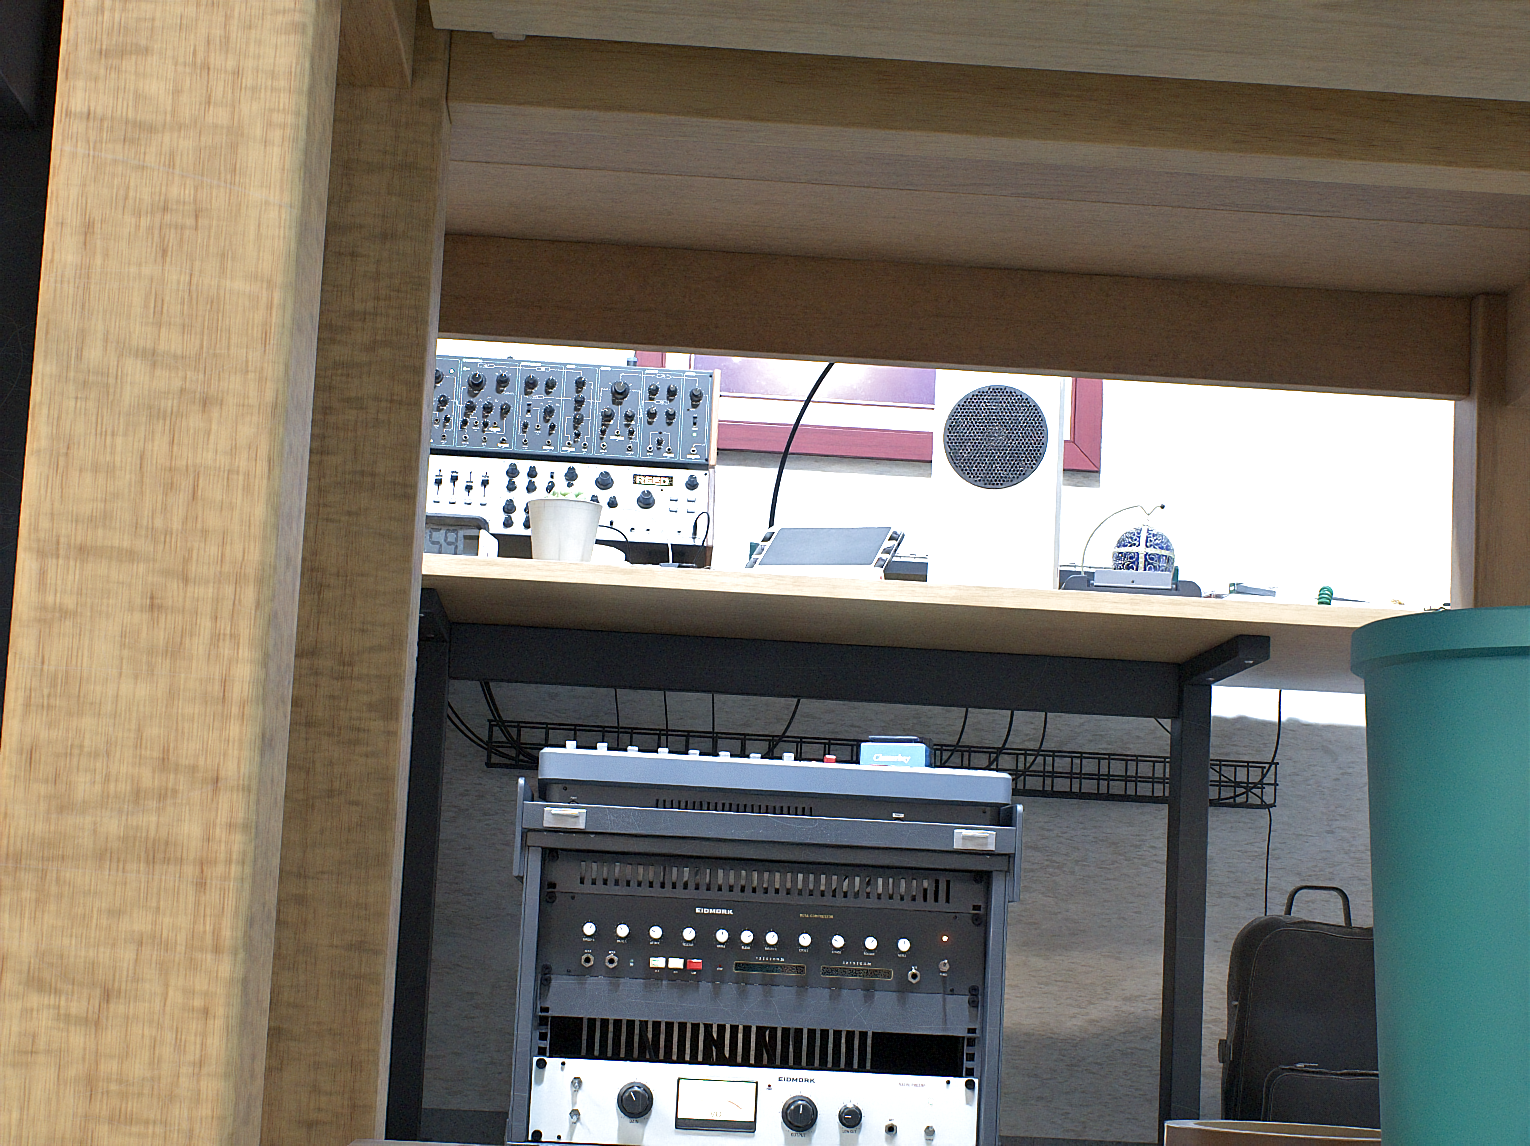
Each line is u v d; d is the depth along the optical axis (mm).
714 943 3107
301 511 655
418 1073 3699
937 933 3123
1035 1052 4096
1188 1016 3765
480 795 4097
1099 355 1848
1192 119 1068
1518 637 758
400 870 1045
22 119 1032
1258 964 3794
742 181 1676
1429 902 778
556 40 1058
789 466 4185
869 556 3503
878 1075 3099
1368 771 823
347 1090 993
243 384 614
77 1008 595
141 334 614
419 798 3744
